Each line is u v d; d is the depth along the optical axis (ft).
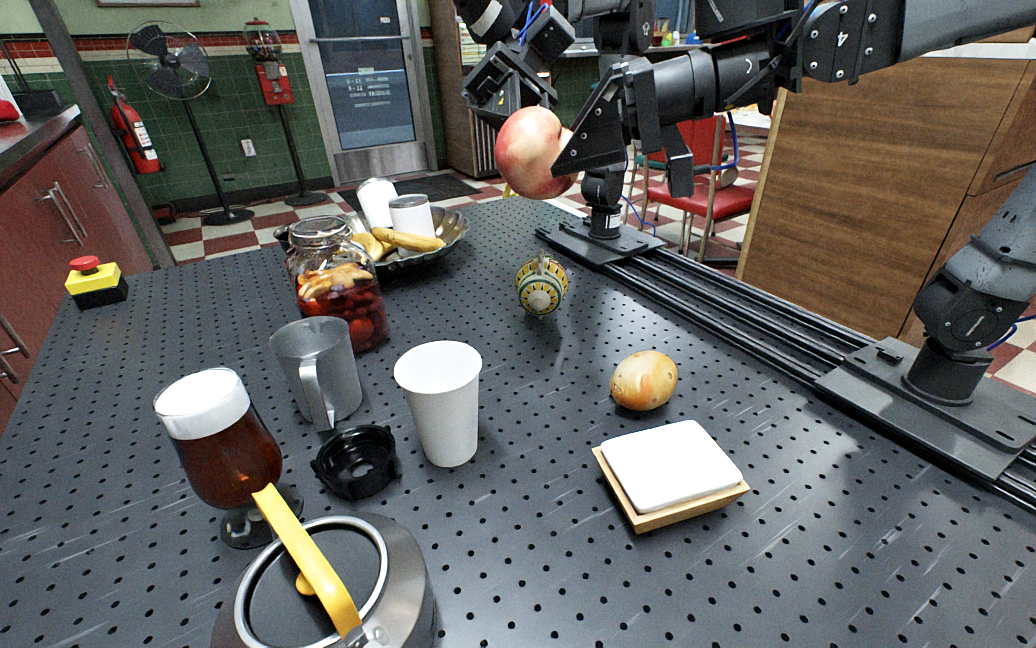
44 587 1.387
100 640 1.262
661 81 1.407
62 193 4.604
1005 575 1.354
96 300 2.810
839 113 4.469
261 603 1.094
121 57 9.942
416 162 14.421
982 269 1.531
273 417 1.981
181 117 10.888
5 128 4.968
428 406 1.531
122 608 1.331
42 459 1.812
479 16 1.840
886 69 4.064
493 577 1.382
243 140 11.591
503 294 2.852
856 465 1.699
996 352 6.107
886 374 1.940
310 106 12.128
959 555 1.407
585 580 1.369
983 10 1.190
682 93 1.405
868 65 1.309
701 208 6.316
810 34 1.298
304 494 1.647
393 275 3.109
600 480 1.674
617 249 3.091
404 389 1.540
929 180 4.049
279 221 11.018
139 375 2.250
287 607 1.085
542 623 1.272
